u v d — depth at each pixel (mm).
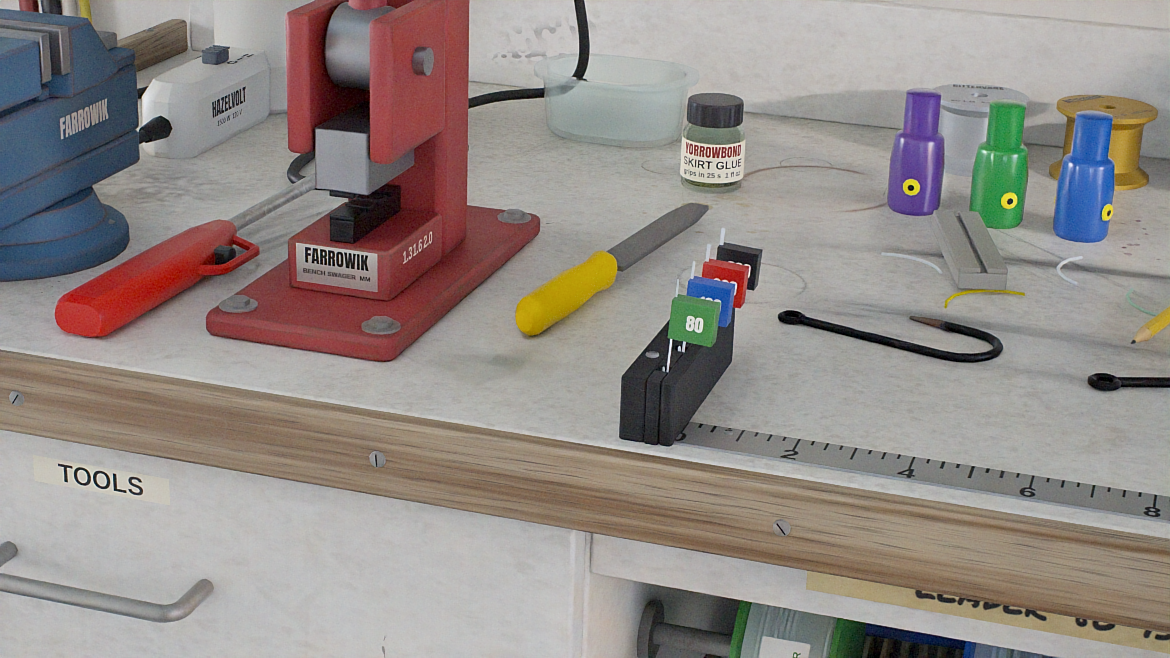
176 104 1258
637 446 879
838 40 1386
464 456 889
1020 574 826
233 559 977
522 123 1377
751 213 1202
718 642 1046
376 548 949
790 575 906
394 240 1013
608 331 1010
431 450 894
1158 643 861
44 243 1061
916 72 1376
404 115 989
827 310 1049
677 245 1141
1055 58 1344
